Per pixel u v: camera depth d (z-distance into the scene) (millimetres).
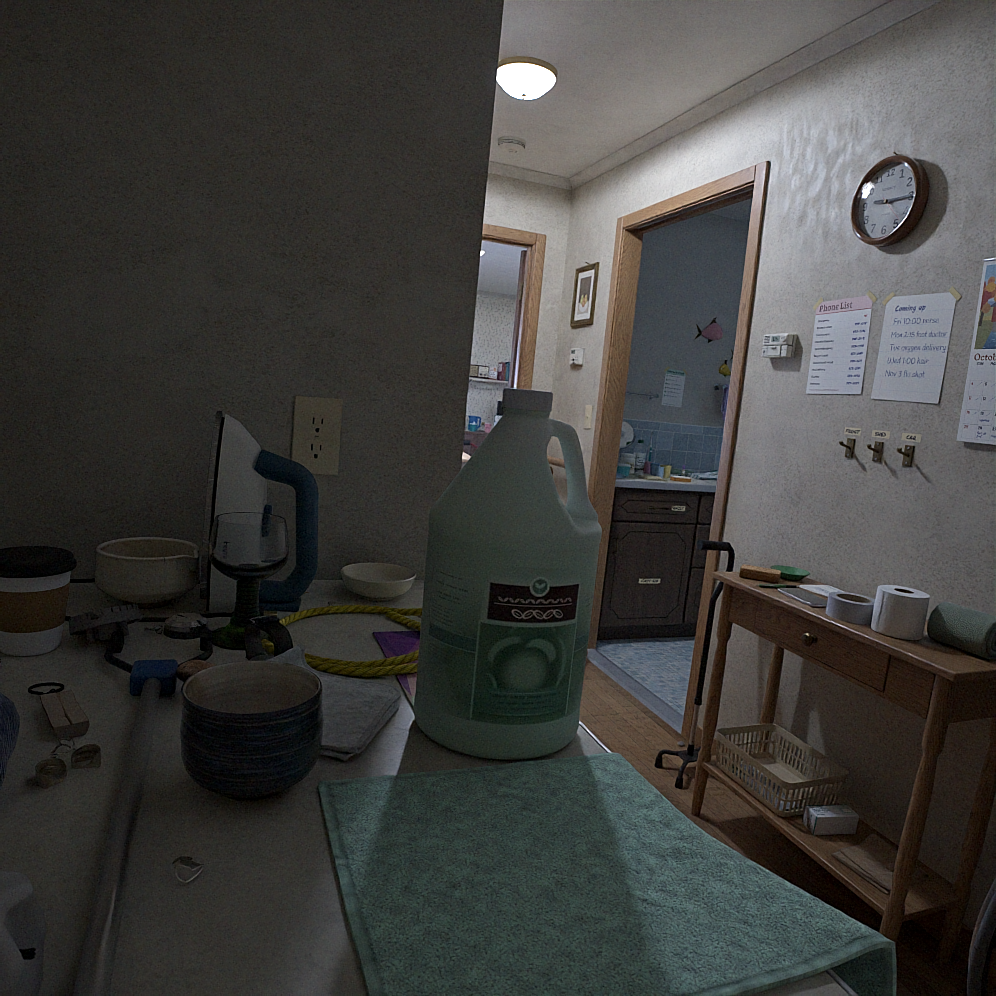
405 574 1076
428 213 1070
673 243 4112
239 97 956
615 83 2594
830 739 2047
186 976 346
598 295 3518
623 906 427
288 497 1068
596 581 3551
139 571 846
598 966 377
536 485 586
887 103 1926
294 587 935
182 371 989
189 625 802
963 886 1559
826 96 2142
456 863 454
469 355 1129
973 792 1626
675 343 4223
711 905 434
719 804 2242
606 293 3442
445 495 619
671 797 2262
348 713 643
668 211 2940
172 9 909
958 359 1718
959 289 1718
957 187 1724
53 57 871
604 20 2158
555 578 580
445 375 1121
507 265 6494
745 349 2466
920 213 1811
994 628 1459
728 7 2007
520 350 3926
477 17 1046
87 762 529
